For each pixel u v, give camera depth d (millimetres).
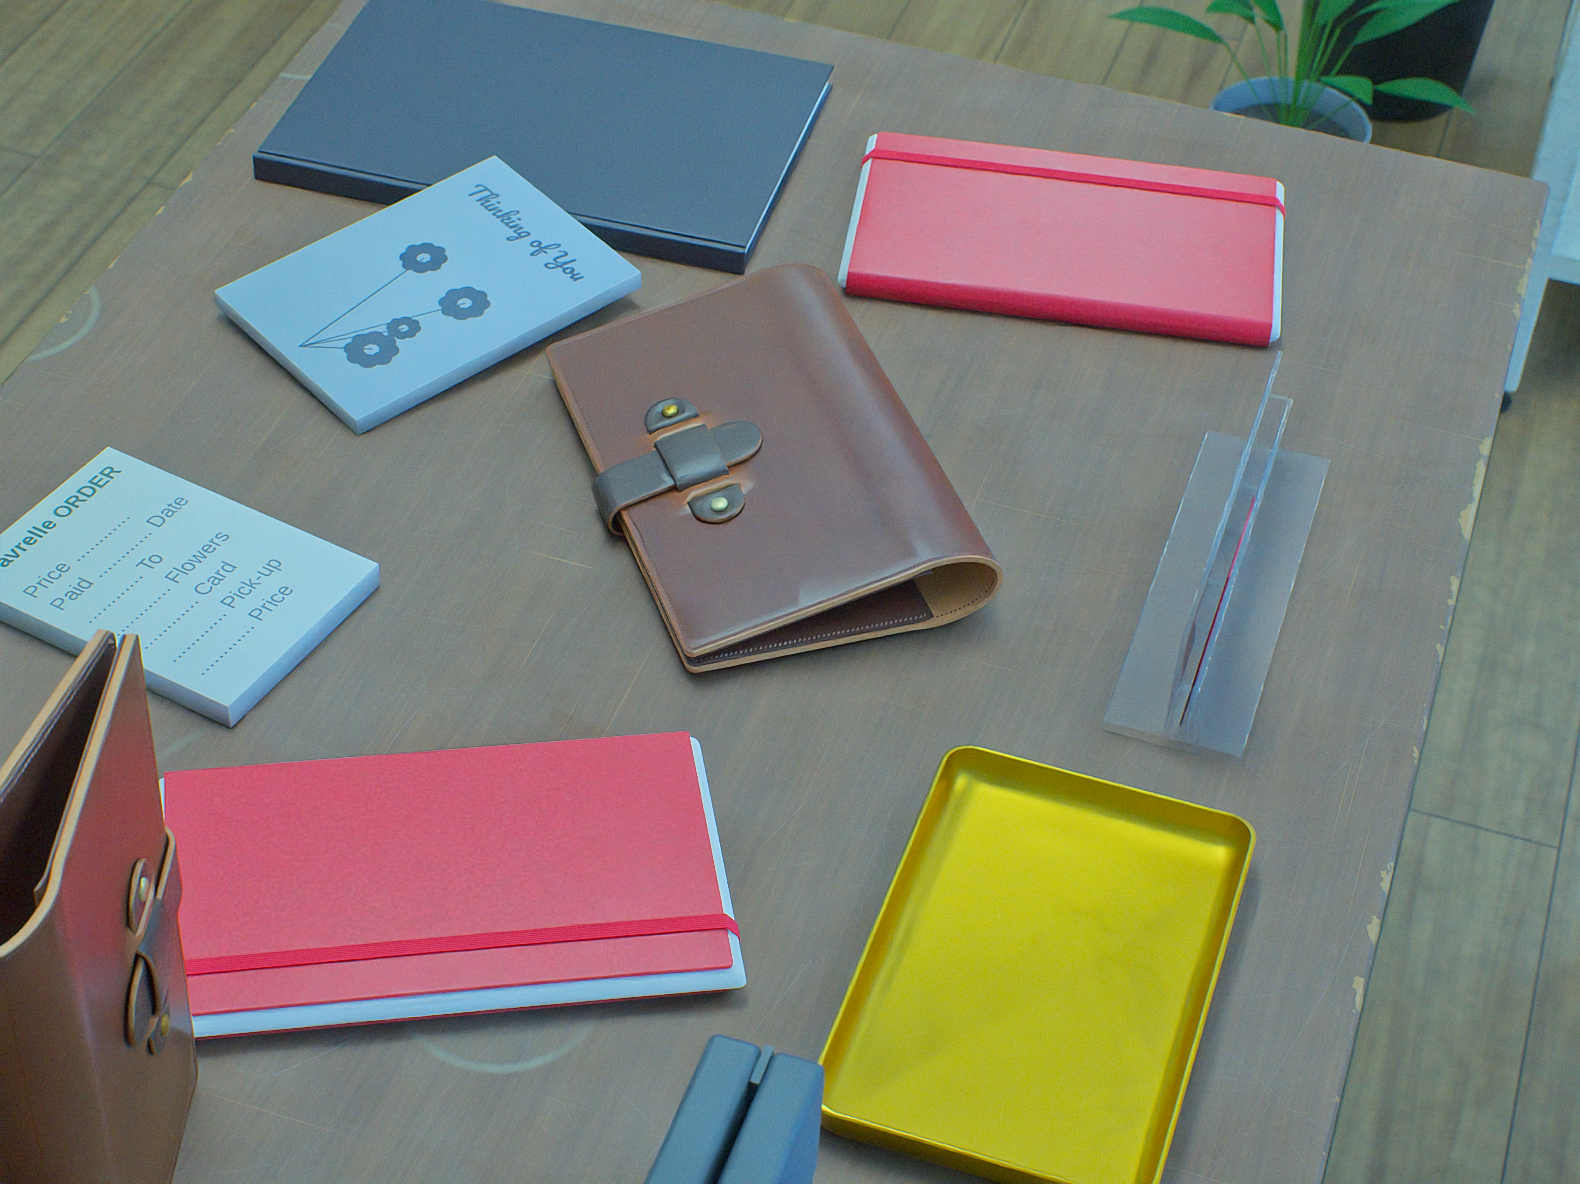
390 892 1099
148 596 1221
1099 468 1339
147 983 936
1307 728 1216
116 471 1281
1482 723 2562
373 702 1199
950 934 1115
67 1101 860
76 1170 881
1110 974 1104
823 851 1149
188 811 1125
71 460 1305
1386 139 3271
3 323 2882
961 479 1328
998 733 1204
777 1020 1083
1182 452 1351
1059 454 1345
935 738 1200
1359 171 1538
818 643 1228
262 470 1306
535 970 1073
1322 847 1165
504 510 1294
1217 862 1150
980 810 1165
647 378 1331
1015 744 1200
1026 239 1446
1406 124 3297
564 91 1529
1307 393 1390
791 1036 1078
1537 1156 2206
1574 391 2935
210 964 1066
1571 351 2986
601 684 1214
